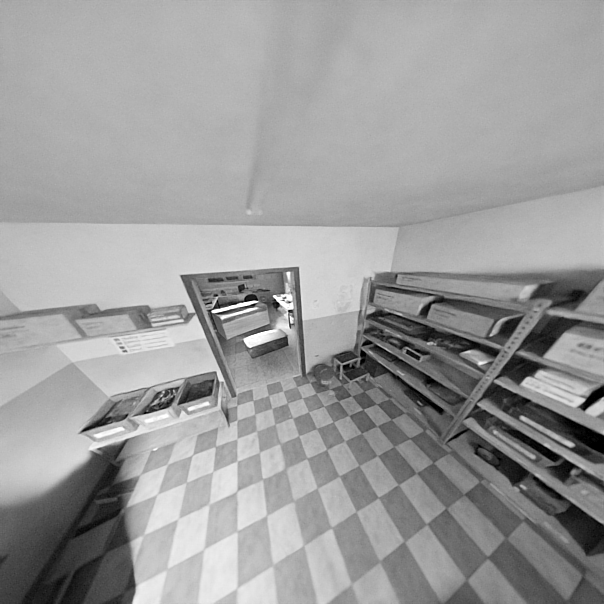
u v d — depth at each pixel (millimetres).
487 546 945
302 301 1801
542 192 855
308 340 2085
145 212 857
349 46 215
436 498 1137
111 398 1490
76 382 1297
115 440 1293
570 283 941
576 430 922
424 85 271
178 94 265
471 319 1097
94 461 1289
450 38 212
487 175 620
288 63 200
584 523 971
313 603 814
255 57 222
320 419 1727
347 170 532
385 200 857
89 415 1332
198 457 1445
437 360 1574
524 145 446
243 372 2506
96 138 348
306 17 160
